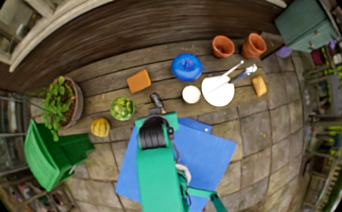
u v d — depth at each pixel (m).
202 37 0.734
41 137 0.651
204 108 0.646
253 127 1.412
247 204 1.316
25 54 0.283
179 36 0.701
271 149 1.391
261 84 0.613
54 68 0.604
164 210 0.164
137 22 0.501
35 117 1.410
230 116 1.424
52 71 0.638
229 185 1.354
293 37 0.389
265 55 1.135
